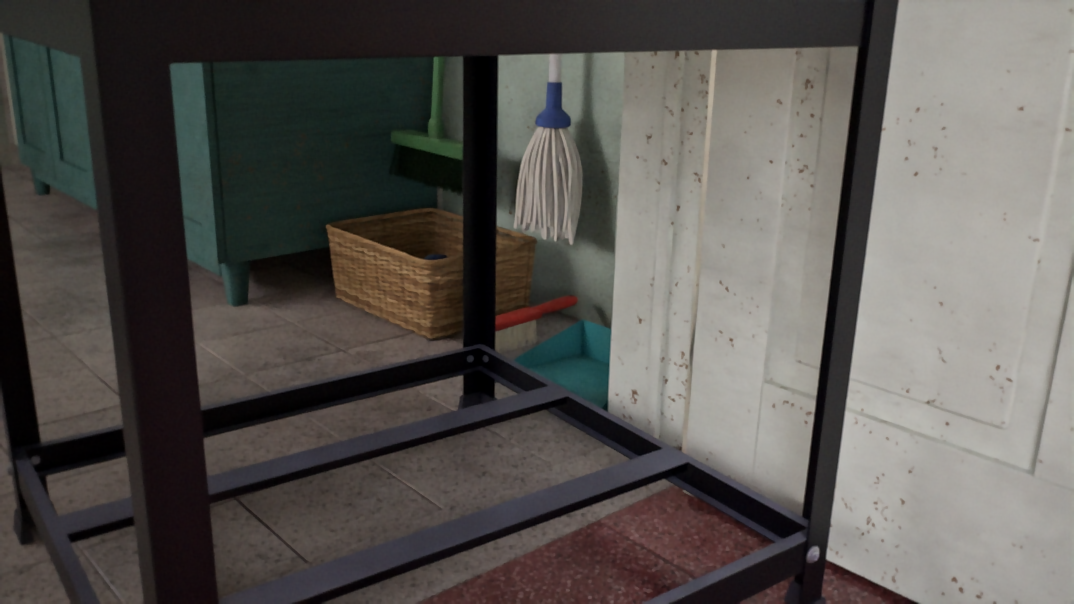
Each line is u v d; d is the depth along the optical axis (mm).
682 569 1196
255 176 2048
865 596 1148
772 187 1157
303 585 949
